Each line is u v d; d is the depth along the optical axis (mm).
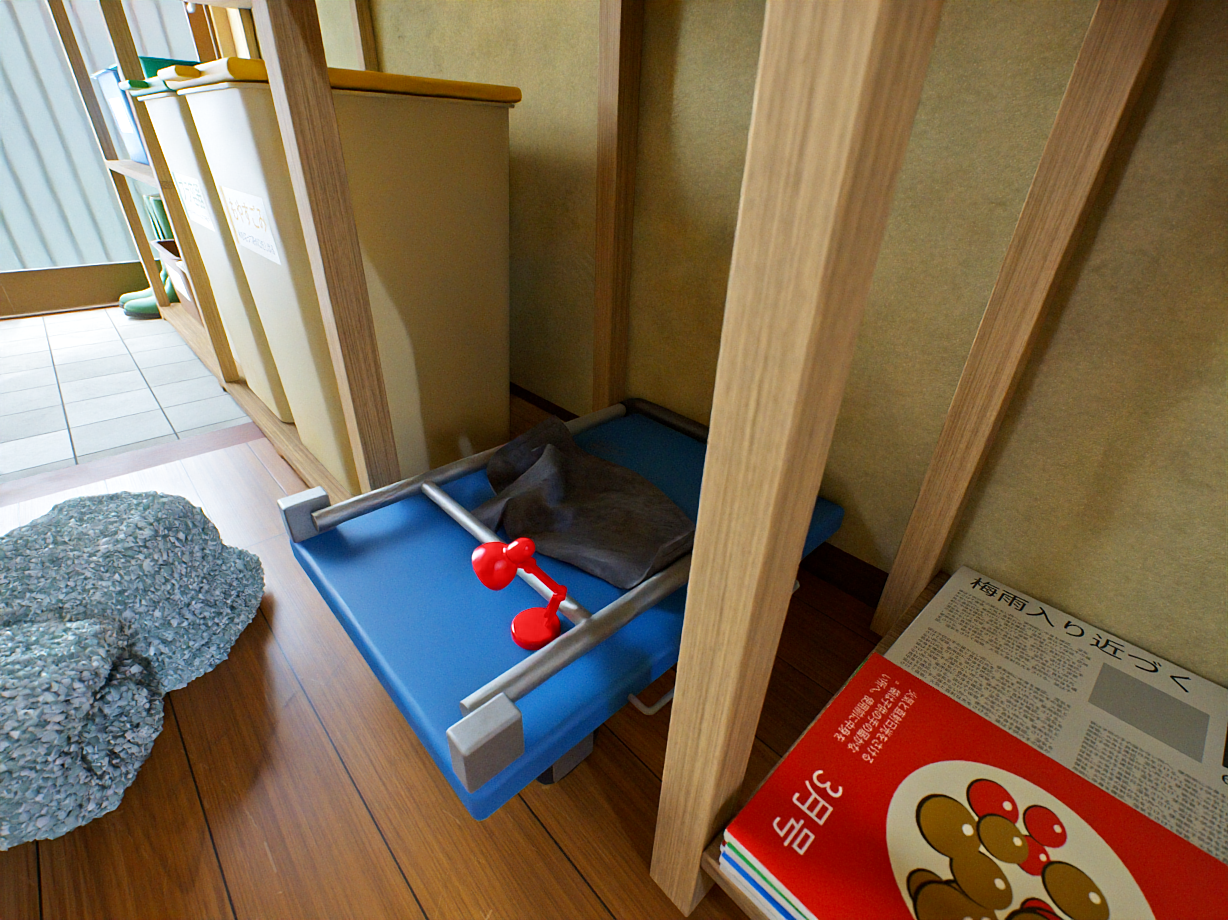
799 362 208
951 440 551
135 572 526
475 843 468
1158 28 375
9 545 512
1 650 444
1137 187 433
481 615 504
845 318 212
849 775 377
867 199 189
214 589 616
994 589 585
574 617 467
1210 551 469
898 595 647
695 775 352
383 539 594
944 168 519
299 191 533
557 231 940
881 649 535
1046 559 561
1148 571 504
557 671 427
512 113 927
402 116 663
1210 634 487
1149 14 374
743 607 272
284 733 548
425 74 1072
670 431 840
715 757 329
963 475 554
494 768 371
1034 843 343
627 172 767
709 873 379
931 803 362
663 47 688
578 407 1055
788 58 177
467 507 651
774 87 183
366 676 609
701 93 671
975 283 530
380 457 675
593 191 851
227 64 535
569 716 419
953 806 361
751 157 196
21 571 503
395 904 429
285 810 486
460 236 774
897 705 426
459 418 901
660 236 785
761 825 347
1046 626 541
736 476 248
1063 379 505
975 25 471
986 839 344
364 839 468
